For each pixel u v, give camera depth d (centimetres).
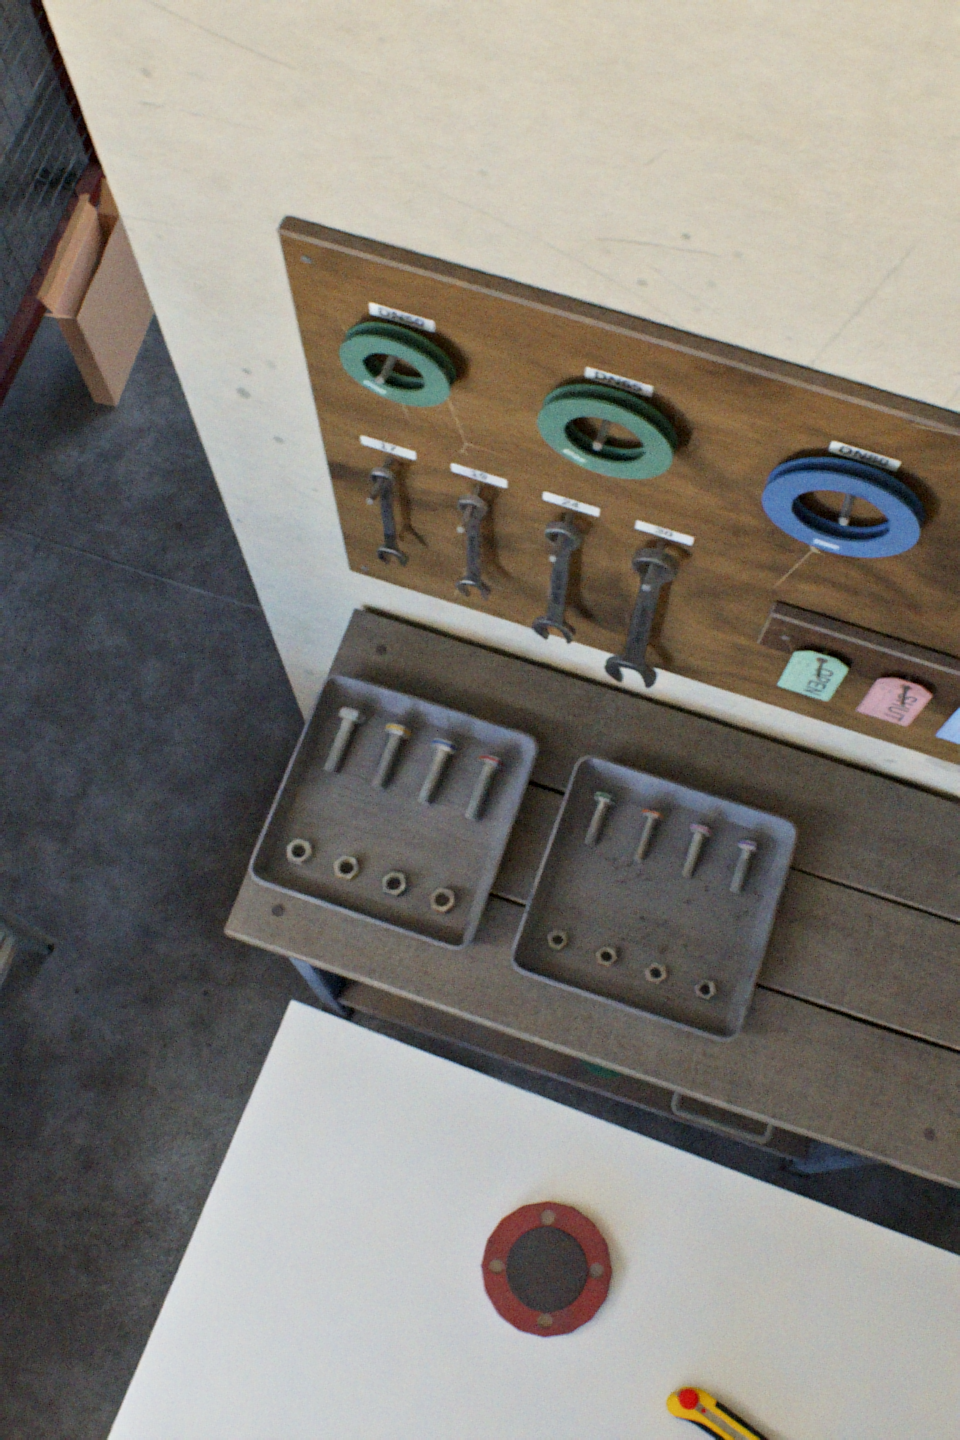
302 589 216.1
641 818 201.8
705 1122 204.6
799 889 199.2
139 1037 278.3
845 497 133.0
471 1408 188.5
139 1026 278.9
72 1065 276.7
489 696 207.7
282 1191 196.8
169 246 141.8
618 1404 188.6
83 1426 257.6
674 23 95.9
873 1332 191.1
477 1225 195.4
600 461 142.5
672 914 197.8
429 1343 190.9
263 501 191.2
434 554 183.6
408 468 164.2
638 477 142.8
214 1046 277.7
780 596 162.6
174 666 300.8
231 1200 196.4
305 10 106.1
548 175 114.1
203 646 302.0
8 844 289.6
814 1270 193.5
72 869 288.1
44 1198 269.4
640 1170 197.4
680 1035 193.5
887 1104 190.6
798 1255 194.0
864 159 101.4
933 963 196.1
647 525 157.7
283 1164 197.8
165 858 288.7
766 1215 195.6
